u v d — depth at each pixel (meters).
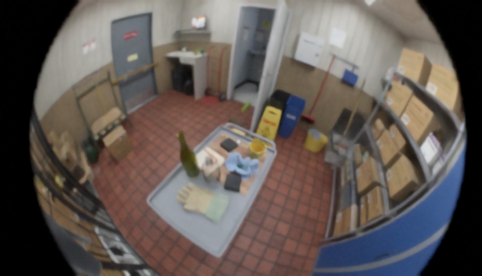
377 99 1.346
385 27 0.728
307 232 1.224
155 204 0.535
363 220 0.771
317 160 2.057
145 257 0.727
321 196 1.587
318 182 1.747
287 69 2.049
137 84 2.151
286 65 2.014
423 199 0.211
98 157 1.291
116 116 1.554
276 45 1.477
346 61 1.490
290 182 1.702
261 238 1.157
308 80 1.997
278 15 0.983
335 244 0.852
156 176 1.434
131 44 1.509
